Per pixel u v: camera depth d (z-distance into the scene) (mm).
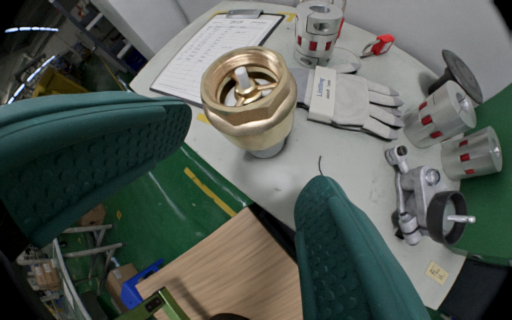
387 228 131
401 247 118
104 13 357
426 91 161
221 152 195
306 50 179
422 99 160
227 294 259
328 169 165
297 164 174
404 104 165
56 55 3003
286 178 172
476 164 67
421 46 159
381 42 168
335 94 170
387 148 156
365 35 215
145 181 1274
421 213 95
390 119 151
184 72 253
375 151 159
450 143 119
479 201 62
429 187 95
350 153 165
